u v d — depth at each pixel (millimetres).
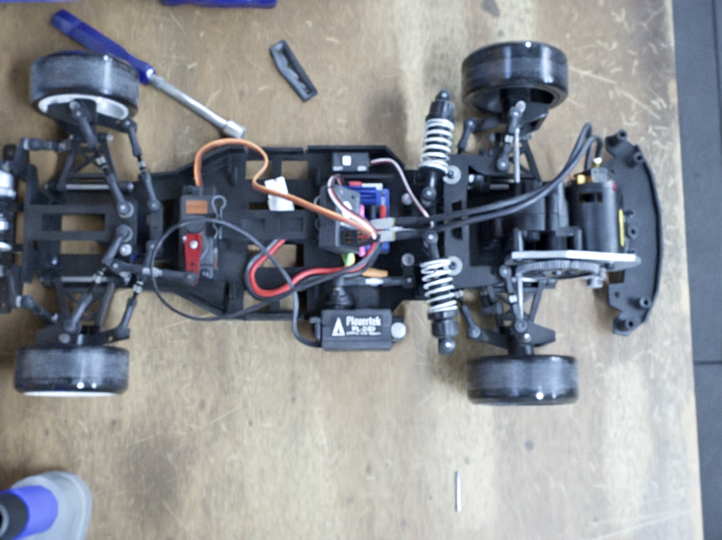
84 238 554
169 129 611
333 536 574
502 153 550
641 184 593
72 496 546
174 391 586
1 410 584
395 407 585
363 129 611
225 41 619
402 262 574
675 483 578
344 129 611
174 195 594
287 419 584
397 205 594
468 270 546
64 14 610
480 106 594
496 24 621
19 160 550
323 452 581
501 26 621
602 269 570
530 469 579
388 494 577
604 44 619
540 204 535
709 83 1408
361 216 531
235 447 581
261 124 611
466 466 580
